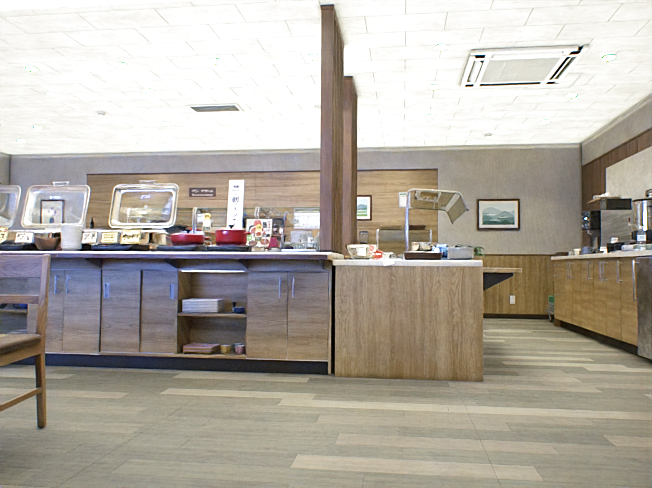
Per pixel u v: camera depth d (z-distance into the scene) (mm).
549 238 8266
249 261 3944
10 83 5722
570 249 8221
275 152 8860
